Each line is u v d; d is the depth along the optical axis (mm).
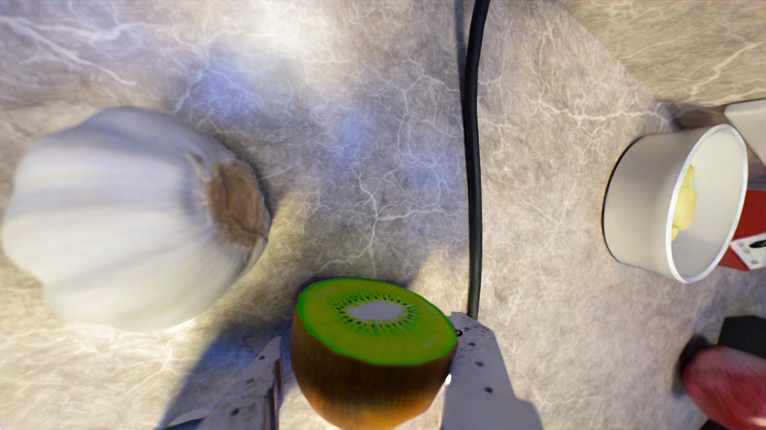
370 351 66
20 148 71
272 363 79
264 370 76
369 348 67
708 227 196
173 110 82
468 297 143
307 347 68
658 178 154
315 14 93
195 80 83
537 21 134
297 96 95
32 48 69
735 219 187
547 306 173
